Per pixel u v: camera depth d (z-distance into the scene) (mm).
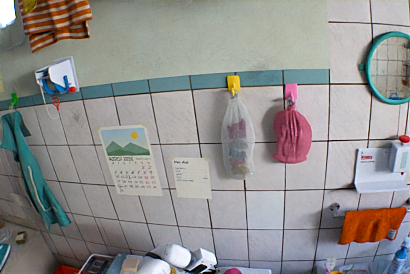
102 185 1313
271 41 900
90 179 1316
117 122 1150
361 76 872
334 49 861
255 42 913
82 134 1217
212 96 1022
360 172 1002
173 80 1028
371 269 1113
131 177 1247
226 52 948
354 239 1054
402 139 870
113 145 1199
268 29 886
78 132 1218
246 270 1243
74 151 1269
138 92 1076
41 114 1231
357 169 1000
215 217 1239
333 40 850
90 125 1187
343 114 940
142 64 1028
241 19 892
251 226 1218
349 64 868
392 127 911
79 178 1334
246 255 1299
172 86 1038
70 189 1384
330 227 1139
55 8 803
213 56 962
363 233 1021
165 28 956
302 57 898
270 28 883
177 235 1335
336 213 1041
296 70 920
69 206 1443
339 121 954
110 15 974
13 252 1405
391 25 774
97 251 1555
